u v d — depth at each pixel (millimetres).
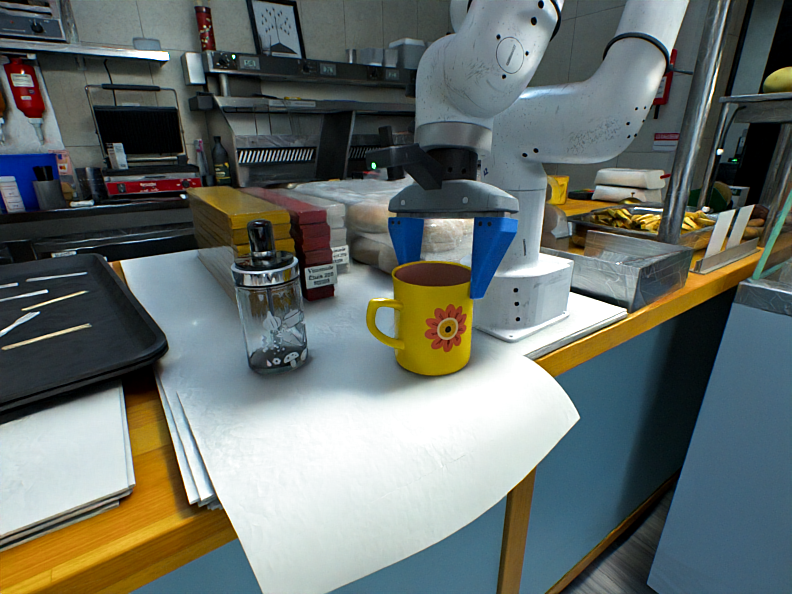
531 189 485
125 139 2212
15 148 2123
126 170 2072
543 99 432
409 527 324
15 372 434
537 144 447
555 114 420
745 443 797
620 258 798
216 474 310
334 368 451
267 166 2477
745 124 5262
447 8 3286
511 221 378
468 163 402
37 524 281
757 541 817
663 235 757
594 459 922
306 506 299
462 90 352
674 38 399
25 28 1817
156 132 2260
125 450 344
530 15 337
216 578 432
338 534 298
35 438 354
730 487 836
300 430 355
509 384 428
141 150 2285
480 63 334
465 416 388
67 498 295
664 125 2460
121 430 364
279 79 2622
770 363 737
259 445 339
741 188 1307
